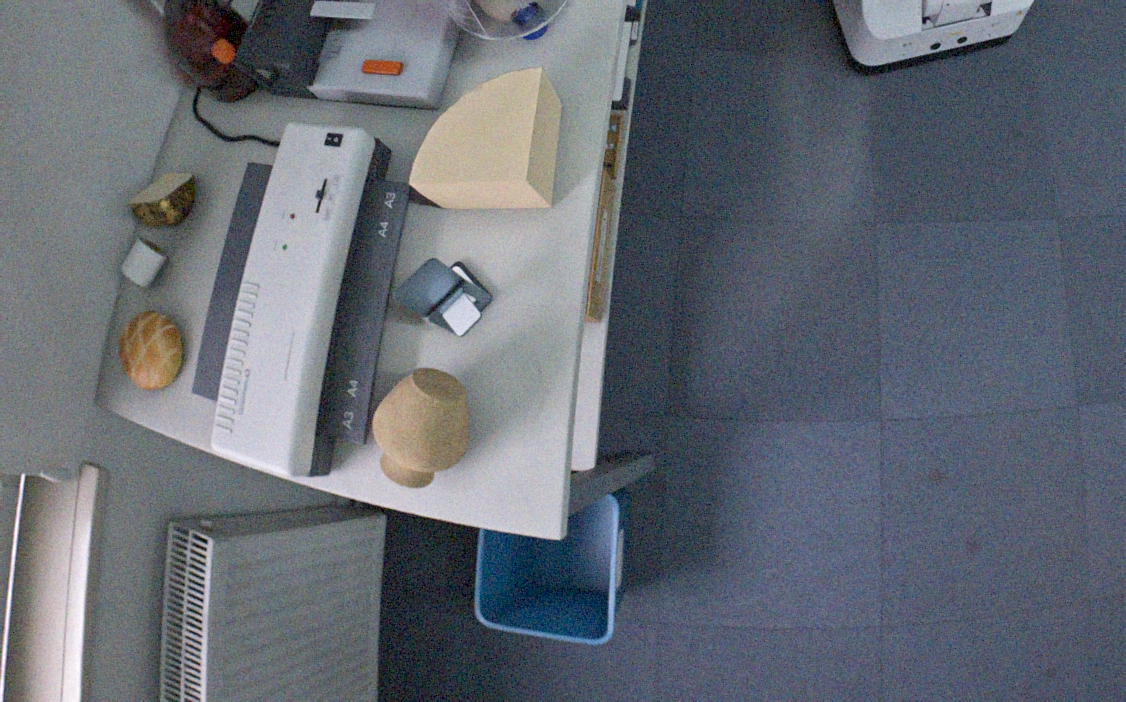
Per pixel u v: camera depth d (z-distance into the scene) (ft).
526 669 3.537
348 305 2.310
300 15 2.765
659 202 5.701
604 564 4.066
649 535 4.227
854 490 4.477
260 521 2.679
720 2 6.827
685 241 5.527
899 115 6.229
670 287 5.309
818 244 5.557
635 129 6.058
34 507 1.591
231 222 2.435
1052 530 4.266
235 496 2.784
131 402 2.019
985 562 4.149
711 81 6.351
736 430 4.710
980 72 6.497
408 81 2.840
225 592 2.055
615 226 4.672
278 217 2.320
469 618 3.713
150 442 2.267
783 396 4.869
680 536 4.238
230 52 2.389
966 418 4.786
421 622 3.633
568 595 3.802
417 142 2.855
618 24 3.239
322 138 2.522
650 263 5.409
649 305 5.218
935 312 5.260
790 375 4.961
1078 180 5.909
